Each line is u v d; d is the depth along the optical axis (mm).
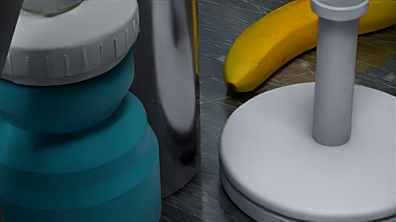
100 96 431
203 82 688
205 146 630
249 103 627
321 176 565
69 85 424
